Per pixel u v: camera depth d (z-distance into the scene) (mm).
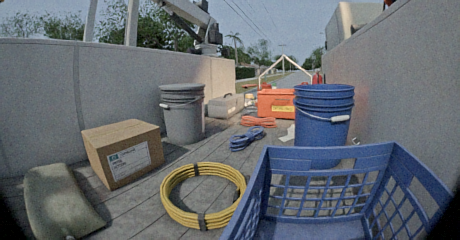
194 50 1827
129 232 212
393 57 277
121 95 770
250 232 201
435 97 99
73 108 499
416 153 125
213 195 435
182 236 247
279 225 270
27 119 253
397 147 162
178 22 1583
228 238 93
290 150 280
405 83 219
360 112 536
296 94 622
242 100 1737
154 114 988
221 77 1894
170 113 854
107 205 286
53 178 204
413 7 145
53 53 406
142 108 902
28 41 270
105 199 308
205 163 573
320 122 511
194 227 280
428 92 124
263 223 288
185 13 1646
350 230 164
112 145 419
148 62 959
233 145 779
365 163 207
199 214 293
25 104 255
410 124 177
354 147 223
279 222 281
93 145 369
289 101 1239
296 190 418
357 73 595
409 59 198
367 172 203
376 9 732
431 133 93
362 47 514
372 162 199
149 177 504
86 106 568
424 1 100
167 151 761
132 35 3478
